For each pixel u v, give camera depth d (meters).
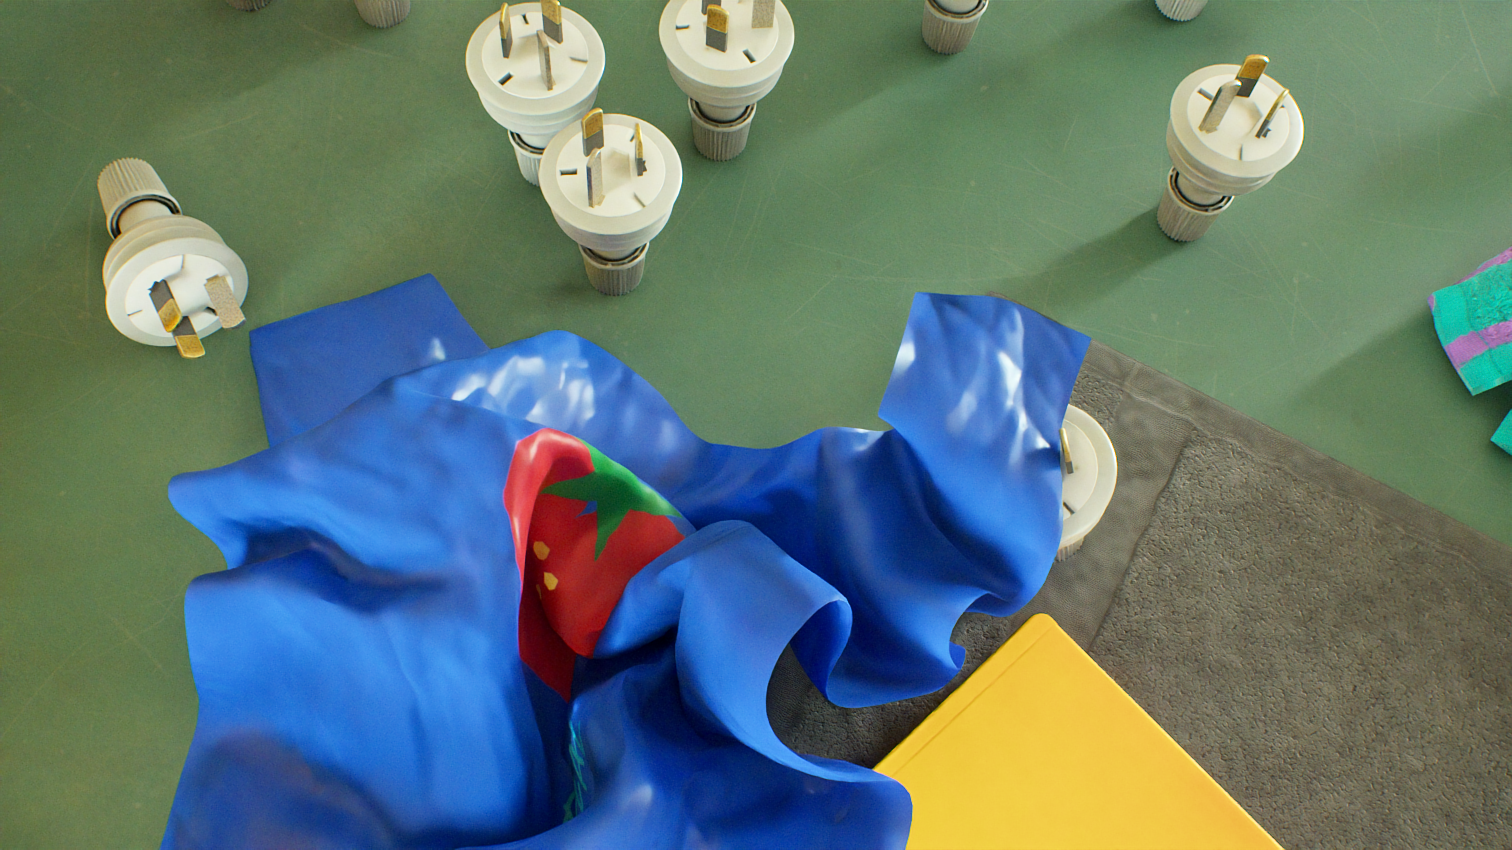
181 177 0.490
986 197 0.508
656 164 0.439
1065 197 0.510
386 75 0.511
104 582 0.435
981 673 0.414
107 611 0.432
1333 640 0.452
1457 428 0.485
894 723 0.432
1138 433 0.475
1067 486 0.402
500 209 0.493
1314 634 0.452
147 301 0.445
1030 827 0.397
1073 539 0.408
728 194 0.502
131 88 0.502
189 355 0.445
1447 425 0.486
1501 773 0.439
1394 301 0.503
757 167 0.507
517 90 0.446
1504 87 0.542
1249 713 0.441
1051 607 0.450
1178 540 0.461
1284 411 0.484
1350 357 0.493
